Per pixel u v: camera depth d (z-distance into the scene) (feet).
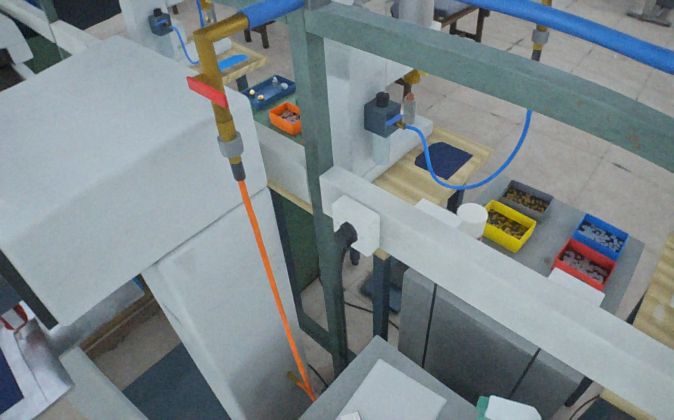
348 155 3.659
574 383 2.873
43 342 2.646
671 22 13.349
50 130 2.013
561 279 2.183
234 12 14.590
